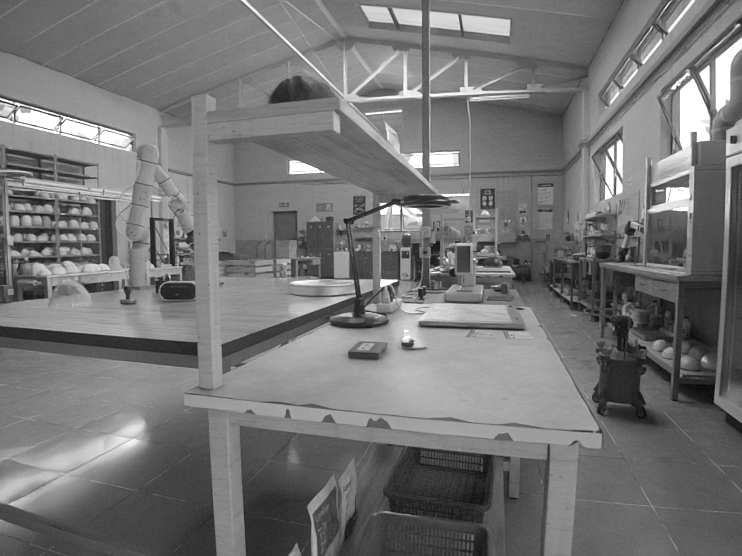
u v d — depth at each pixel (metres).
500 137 12.683
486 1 7.193
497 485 1.580
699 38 3.868
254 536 1.560
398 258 13.289
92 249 9.798
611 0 6.293
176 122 12.152
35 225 7.792
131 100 10.546
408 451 1.666
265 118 0.706
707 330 3.779
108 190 6.601
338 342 1.151
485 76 10.632
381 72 12.023
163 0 7.403
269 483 1.929
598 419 2.607
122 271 6.423
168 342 1.052
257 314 1.448
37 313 1.454
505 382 0.806
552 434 0.594
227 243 14.723
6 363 3.822
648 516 1.632
